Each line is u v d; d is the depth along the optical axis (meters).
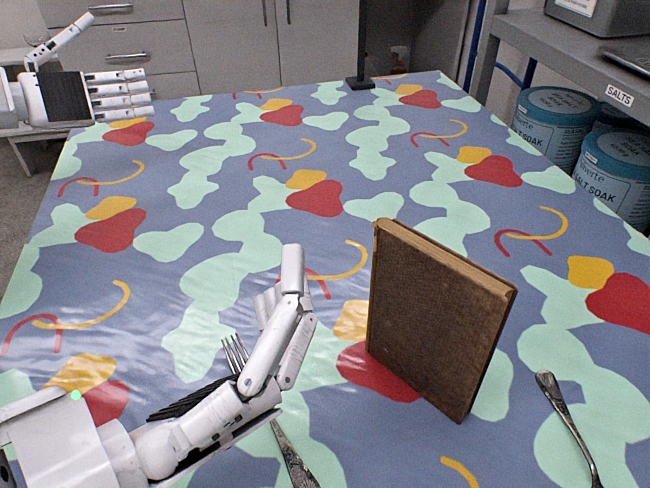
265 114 0.982
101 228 0.684
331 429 0.440
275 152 0.855
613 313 0.548
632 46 0.796
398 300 0.415
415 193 0.747
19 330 0.537
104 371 0.493
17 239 1.830
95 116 0.677
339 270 0.609
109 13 1.647
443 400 0.439
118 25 1.678
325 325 0.538
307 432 0.438
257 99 1.044
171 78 1.842
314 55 1.911
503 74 1.803
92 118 0.668
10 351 0.514
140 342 0.522
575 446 0.425
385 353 0.478
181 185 0.772
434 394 0.446
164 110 1.003
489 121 0.946
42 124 0.635
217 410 0.218
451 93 1.059
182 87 1.875
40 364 0.500
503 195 0.740
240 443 0.431
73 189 0.766
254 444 0.430
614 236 0.658
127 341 0.523
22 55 2.053
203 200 0.737
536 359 0.499
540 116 1.026
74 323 0.544
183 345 0.518
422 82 1.113
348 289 0.582
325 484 0.402
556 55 0.853
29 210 1.981
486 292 0.329
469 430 0.438
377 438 0.433
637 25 0.876
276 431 0.429
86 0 1.606
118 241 0.660
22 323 0.545
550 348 0.510
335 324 0.539
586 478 0.403
